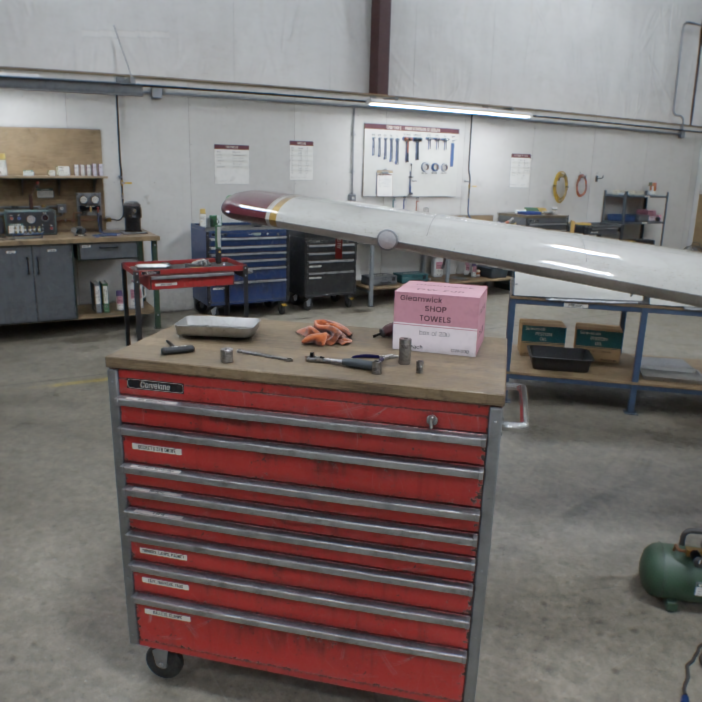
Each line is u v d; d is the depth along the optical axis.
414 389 1.618
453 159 8.700
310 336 1.948
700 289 2.354
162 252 7.203
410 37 8.312
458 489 1.663
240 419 1.724
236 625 1.928
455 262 9.147
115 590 2.556
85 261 6.841
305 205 2.792
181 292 7.410
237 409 1.743
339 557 1.791
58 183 6.463
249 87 7.224
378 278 8.062
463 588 1.702
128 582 1.976
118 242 6.252
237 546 1.862
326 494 1.726
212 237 6.813
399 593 1.776
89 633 2.311
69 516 3.083
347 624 1.839
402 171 8.374
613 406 4.745
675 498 3.400
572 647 2.305
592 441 4.114
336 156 7.919
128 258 6.353
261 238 7.042
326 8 7.703
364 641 1.810
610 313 7.932
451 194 8.817
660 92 10.693
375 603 1.793
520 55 9.185
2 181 6.279
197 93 6.976
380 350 1.923
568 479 3.595
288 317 7.277
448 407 1.618
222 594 1.911
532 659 2.245
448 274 8.374
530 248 2.526
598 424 4.397
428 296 1.874
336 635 1.827
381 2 7.771
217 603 1.924
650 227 10.931
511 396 4.908
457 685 1.808
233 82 7.116
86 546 2.845
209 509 1.848
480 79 8.960
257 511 1.783
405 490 1.697
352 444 1.699
